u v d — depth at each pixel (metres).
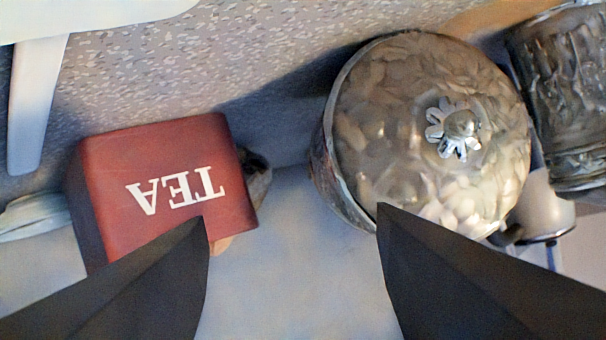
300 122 0.382
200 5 0.129
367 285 0.800
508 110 0.186
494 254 0.064
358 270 0.793
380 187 0.193
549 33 0.196
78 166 0.240
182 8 0.093
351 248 0.792
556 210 0.544
